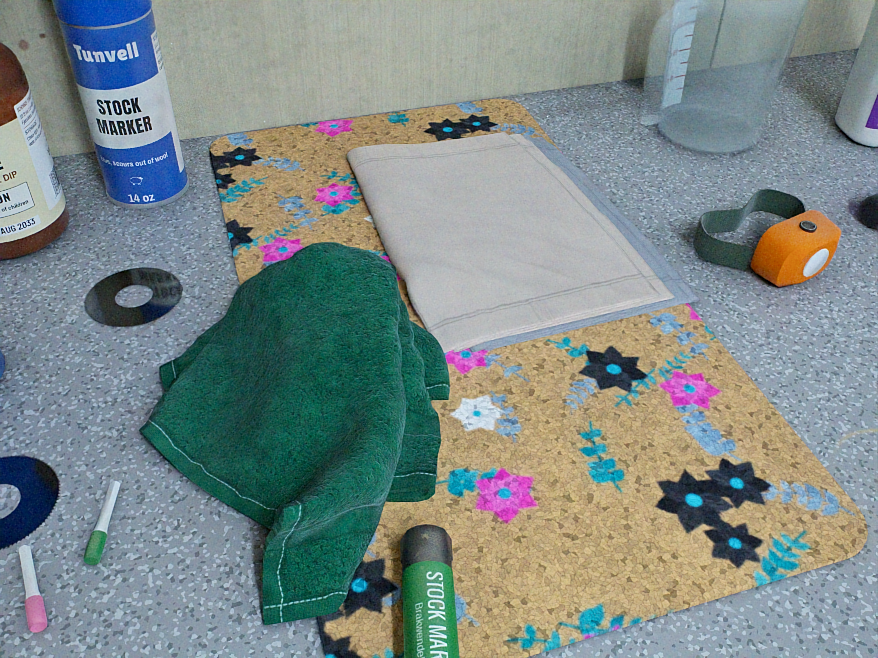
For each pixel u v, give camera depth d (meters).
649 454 0.492
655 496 0.470
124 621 0.412
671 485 0.476
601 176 0.727
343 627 0.408
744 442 0.500
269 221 0.663
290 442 0.463
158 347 0.558
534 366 0.546
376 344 0.481
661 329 0.575
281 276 0.516
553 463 0.486
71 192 0.695
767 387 0.539
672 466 0.486
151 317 0.578
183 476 0.478
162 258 0.630
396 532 0.449
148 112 0.633
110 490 0.464
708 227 0.653
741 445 0.498
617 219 0.664
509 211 0.663
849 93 0.769
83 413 0.513
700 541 0.448
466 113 0.802
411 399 0.488
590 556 0.440
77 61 0.603
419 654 0.373
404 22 0.761
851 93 0.766
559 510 0.462
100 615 0.414
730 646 0.407
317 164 0.728
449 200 0.672
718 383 0.537
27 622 0.411
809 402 0.530
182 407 0.496
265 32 0.729
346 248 0.529
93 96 0.617
